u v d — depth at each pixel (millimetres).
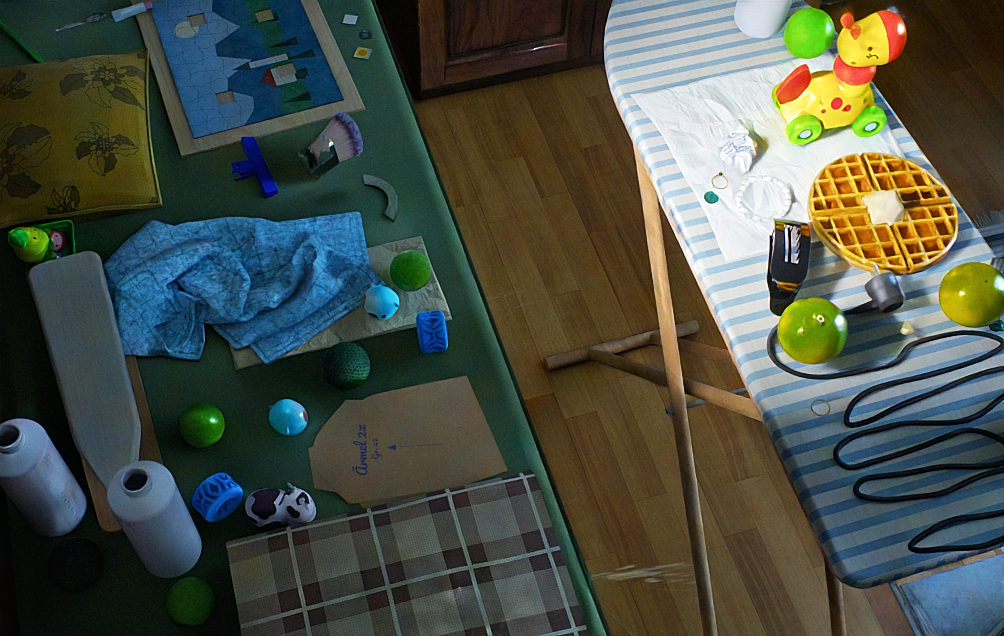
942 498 1202
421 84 2569
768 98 1505
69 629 1546
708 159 1445
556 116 2669
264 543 1526
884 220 1375
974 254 1375
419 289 1855
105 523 1612
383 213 1940
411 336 1809
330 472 1678
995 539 1152
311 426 1719
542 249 2461
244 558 1514
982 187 2582
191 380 1757
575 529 2117
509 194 2540
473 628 1466
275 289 1812
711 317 2376
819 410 1255
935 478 1214
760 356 1291
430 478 1676
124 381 1631
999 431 1246
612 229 2494
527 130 2643
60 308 1694
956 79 2762
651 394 2274
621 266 2441
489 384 1765
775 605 2047
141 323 1751
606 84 2727
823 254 1370
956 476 1216
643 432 2228
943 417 1254
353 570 1505
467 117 2661
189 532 1536
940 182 1412
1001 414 1258
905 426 1247
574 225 2498
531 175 2571
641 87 1511
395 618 1475
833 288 1344
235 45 2134
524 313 2371
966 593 1161
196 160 1993
